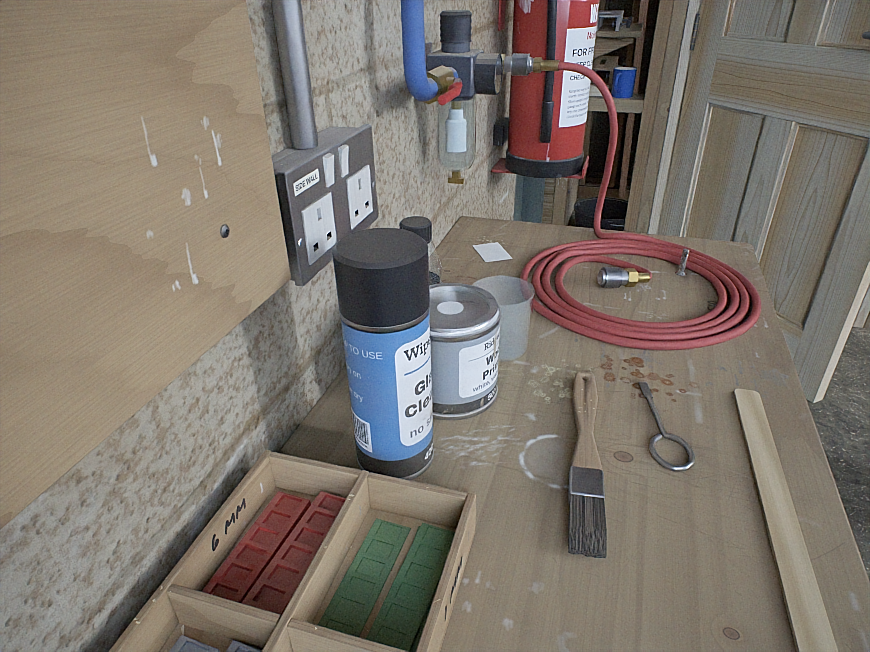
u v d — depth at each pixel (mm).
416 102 714
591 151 3756
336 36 506
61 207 236
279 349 489
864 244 1602
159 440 366
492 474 482
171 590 352
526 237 904
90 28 237
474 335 499
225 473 440
